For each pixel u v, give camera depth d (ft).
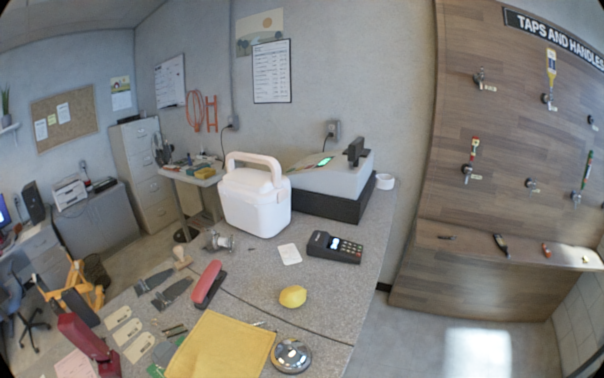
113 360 0.774
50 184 4.159
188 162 5.344
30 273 2.969
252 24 3.905
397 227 4.280
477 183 2.858
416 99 3.232
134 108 7.128
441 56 2.441
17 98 2.121
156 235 7.155
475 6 1.794
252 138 5.084
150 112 6.865
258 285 1.785
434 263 3.714
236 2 3.813
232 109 4.907
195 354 1.087
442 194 3.221
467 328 3.499
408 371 2.956
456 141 2.822
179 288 1.643
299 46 3.738
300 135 4.498
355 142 2.390
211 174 4.602
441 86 2.629
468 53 2.211
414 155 3.613
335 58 3.560
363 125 3.843
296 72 3.989
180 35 4.876
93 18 3.366
